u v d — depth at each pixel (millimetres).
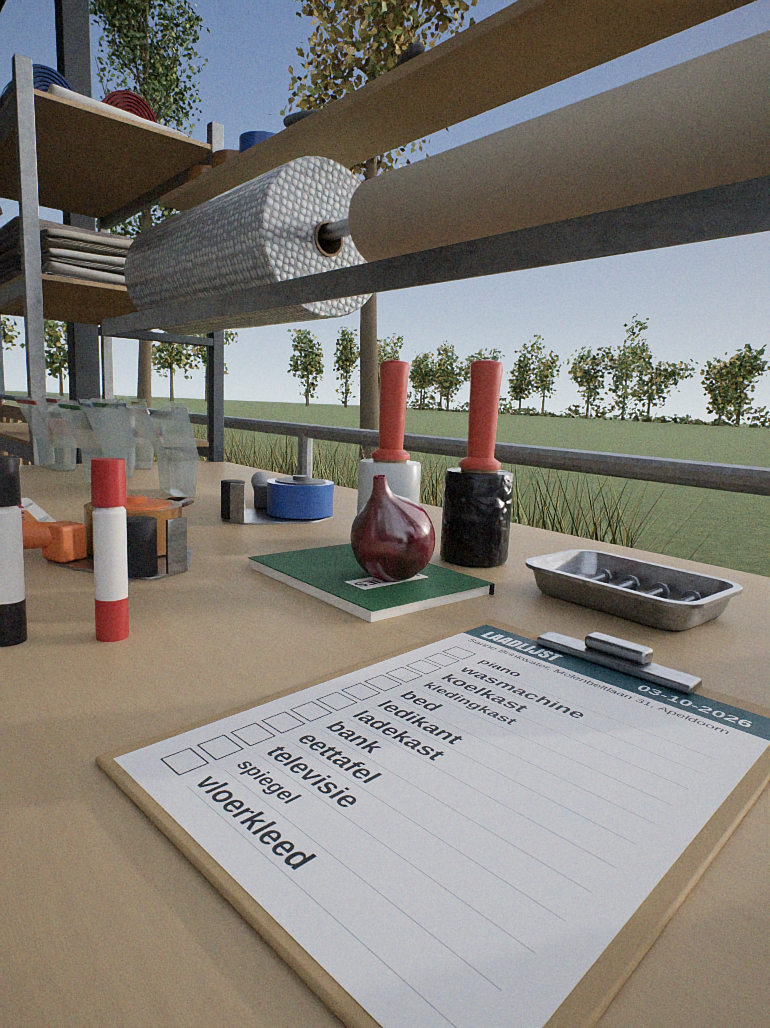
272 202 945
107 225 2431
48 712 350
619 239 505
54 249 1579
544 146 637
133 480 1279
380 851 247
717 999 196
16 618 438
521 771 306
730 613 584
